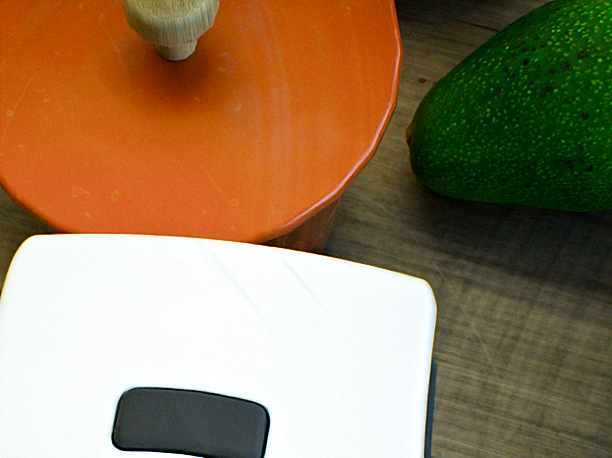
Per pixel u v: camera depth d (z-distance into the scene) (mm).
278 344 236
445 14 489
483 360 453
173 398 232
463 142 436
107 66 386
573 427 444
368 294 239
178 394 232
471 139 435
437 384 451
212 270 242
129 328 239
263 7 388
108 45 387
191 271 242
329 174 376
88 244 247
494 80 430
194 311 239
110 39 388
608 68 414
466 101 436
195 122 379
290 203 374
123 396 234
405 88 482
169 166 377
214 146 378
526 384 449
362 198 471
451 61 484
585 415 445
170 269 243
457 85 440
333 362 235
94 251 246
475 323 456
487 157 434
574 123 419
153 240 247
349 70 384
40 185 380
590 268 459
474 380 451
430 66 484
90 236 249
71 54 388
